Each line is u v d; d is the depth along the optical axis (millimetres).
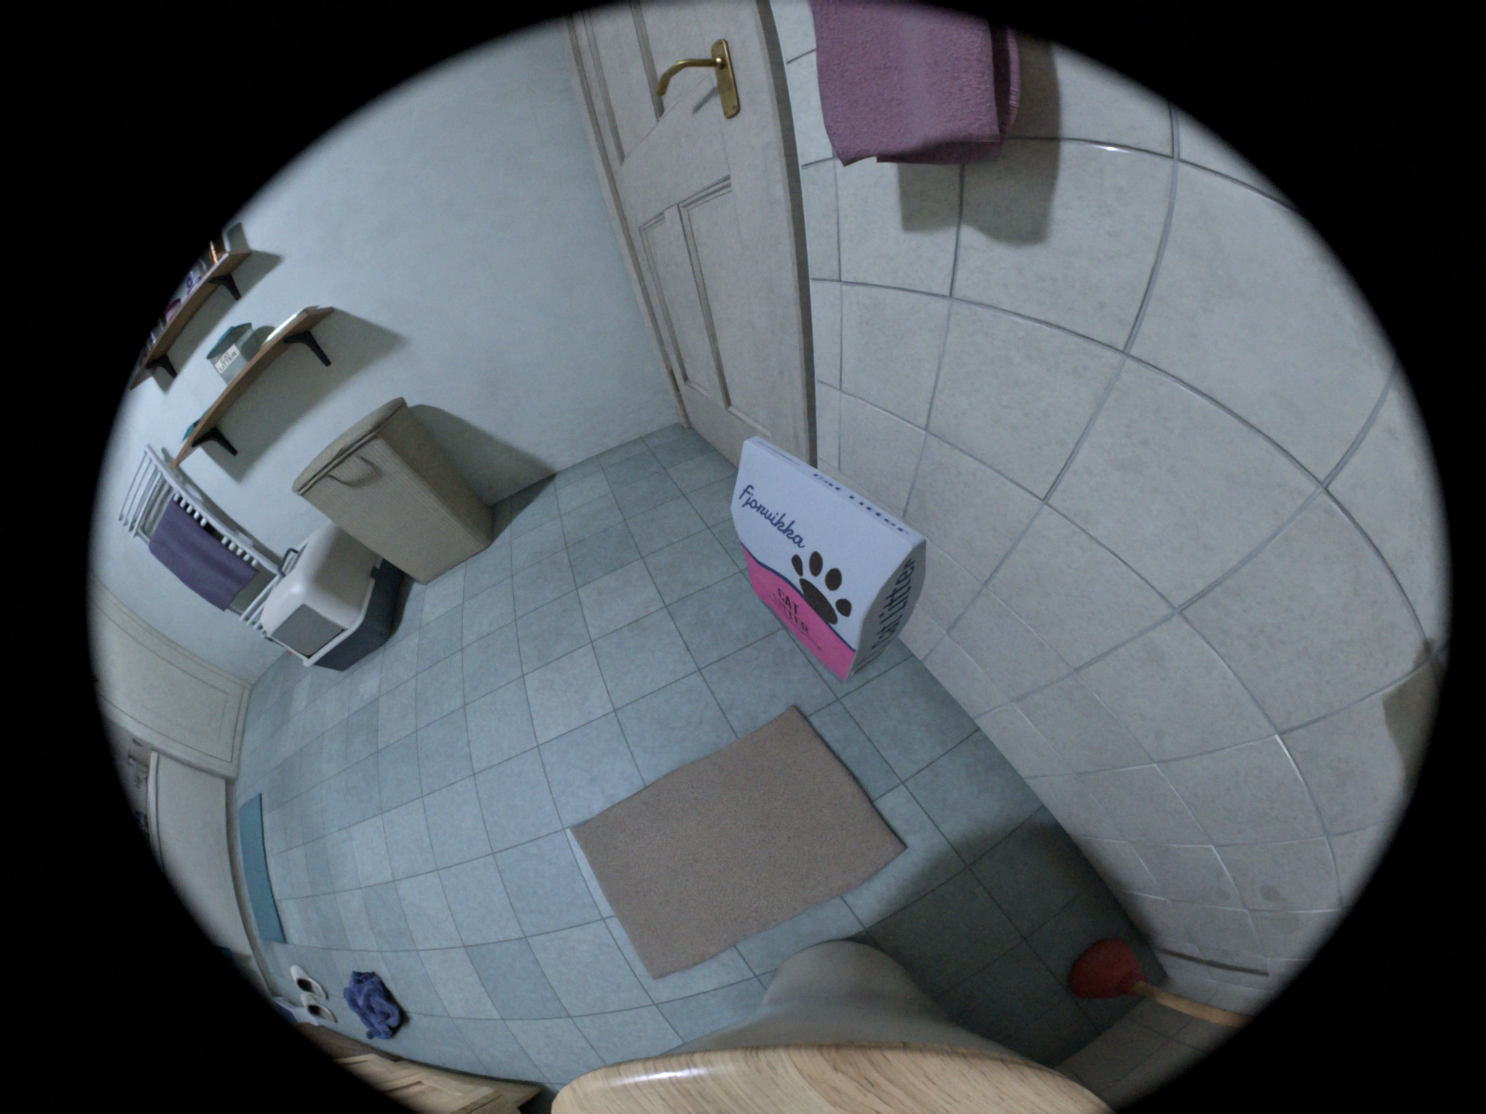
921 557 342
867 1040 94
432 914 374
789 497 402
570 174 443
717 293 546
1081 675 304
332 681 767
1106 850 326
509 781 574
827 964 295
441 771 585
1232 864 122
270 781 507
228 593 512
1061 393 192
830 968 281
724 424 938
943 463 346
